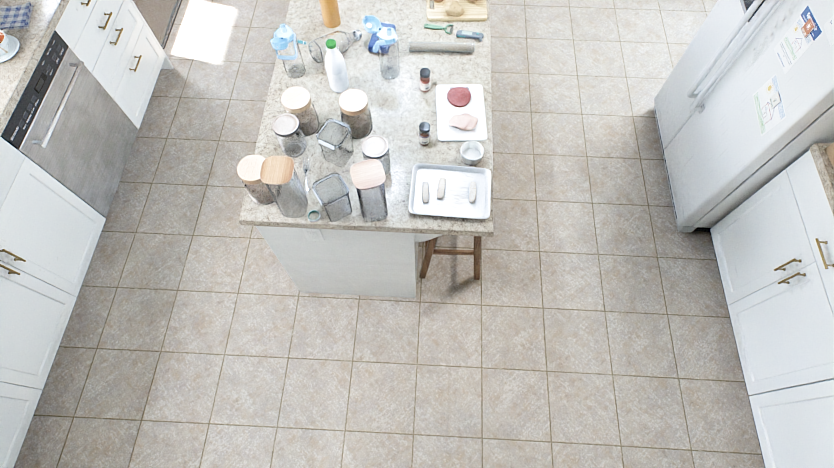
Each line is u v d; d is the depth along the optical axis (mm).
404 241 1970
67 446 2318
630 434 2347
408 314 2597
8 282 2109
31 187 2206
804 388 1982
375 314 2597
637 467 2286
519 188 2933
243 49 3411
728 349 2523
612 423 2368
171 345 2523
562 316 2595
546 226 2824
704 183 2483
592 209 2874
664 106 2951
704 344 2534
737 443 2332
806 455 1968
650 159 3027
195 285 2664
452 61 2154
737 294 2429
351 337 2543
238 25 3509
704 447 2324
